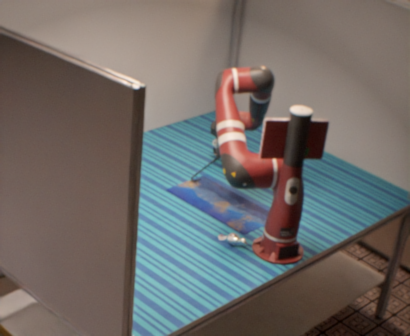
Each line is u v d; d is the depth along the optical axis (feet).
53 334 10.719
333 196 11.147
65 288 8.185
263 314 11.405
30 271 8.660
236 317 11.303
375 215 10.773
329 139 12.290
